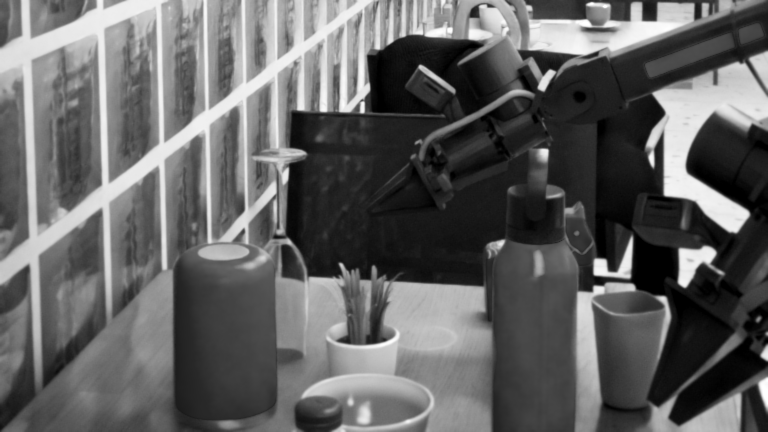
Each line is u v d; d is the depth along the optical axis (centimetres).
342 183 222.5
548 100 147.4
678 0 686.5
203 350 133.5
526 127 149.2
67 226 153.5
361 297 137.8
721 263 103.2
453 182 148.7
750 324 102.4
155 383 145.3
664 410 138.6
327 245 221.5
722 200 484.8
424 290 172.7
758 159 104.4
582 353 152.9
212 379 133.6
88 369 148.9
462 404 140.0
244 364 134.0
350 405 128.8
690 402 104.4
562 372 122.0
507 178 219.0
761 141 104.2
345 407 128.6
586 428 134.6
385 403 128.8
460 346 154.9
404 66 273.5
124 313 165.2
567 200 216.9
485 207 219.0
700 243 107.4
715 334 99.5
